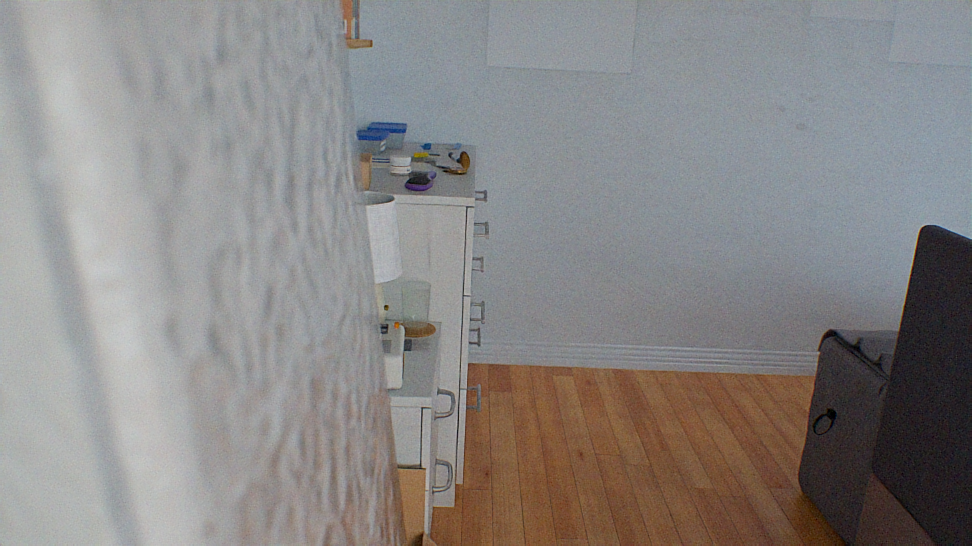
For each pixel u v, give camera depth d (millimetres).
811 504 2221
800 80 2815
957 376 1498
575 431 2585
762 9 2746
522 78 2805
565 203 2935
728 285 3031
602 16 2748
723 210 2948
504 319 3062
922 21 2760
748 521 2127
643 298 3043
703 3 2739
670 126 2858
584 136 2865
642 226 2962
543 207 2938
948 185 2928
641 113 2844
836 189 2929
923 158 2899
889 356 1902
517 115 2842
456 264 1937
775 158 2894
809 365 3114
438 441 2073
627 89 2820
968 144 2885
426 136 2860
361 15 2740
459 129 2854
